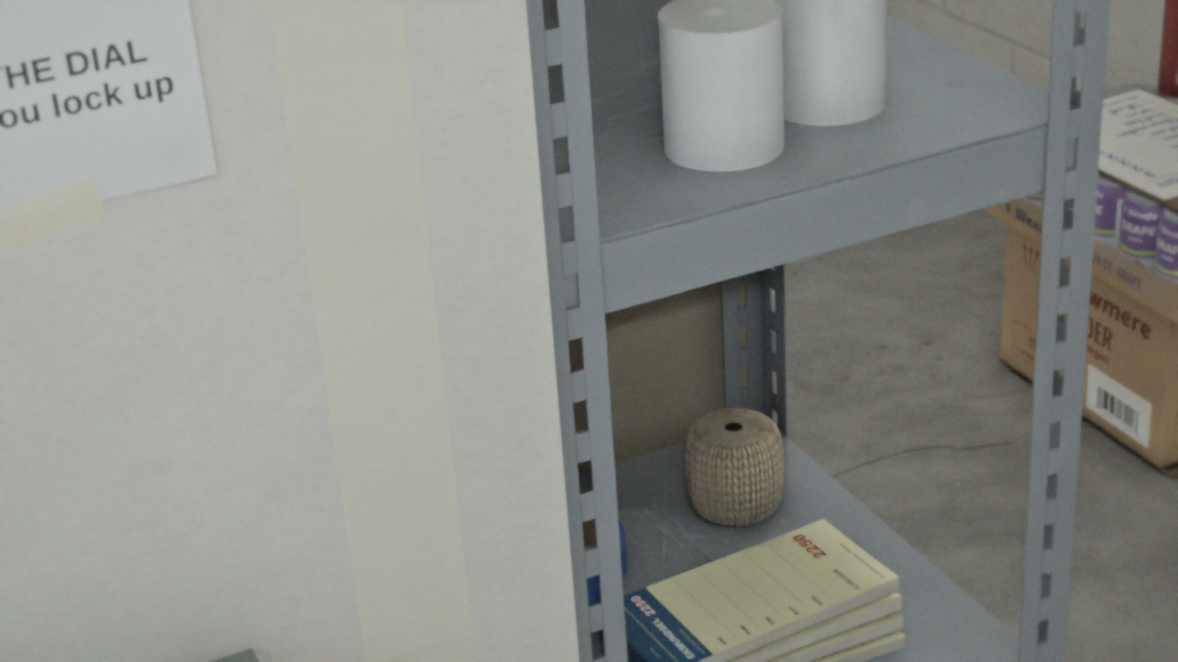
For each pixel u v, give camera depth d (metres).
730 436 1.452
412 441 0.958
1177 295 2.243
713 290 1.565
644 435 1.595
